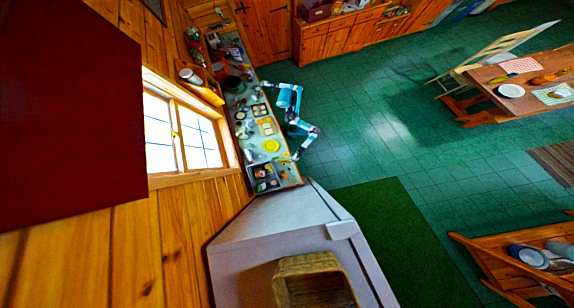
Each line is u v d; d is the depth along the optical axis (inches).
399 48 105.29
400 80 97.34
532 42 92.72
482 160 76.50
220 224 30.29
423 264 66.85
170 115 36.32
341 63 108.32
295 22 83.31
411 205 74.54
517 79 58.90
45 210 9.74
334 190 81.80
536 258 55.11
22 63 11.41
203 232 25.18
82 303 11.18
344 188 81.40
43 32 13.41
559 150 73.03
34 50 12.35
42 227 10.90
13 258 9.47
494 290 58.51
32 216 9.21
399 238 71.04
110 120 15.66
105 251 13.42
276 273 17.48
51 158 10.82
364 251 19.56
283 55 112.58
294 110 49.01
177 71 38.25
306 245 20.76
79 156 12.27
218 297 20.30
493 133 79.72
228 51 75.09
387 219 74.12
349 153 87.18
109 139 14.86
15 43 11.53
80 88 14.24
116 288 13.12
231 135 58.98
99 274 12.54
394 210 74.90
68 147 11.87
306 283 19.19
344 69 106.29
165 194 21.38
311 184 56.04
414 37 106.44
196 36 56.26
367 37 97.51
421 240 69.63
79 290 11.29
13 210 8.71
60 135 11.71
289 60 116.28
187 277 19.48
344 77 104.19
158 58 33.61
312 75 108.62
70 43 15.08
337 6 72.68
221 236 25.24
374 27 92.04
